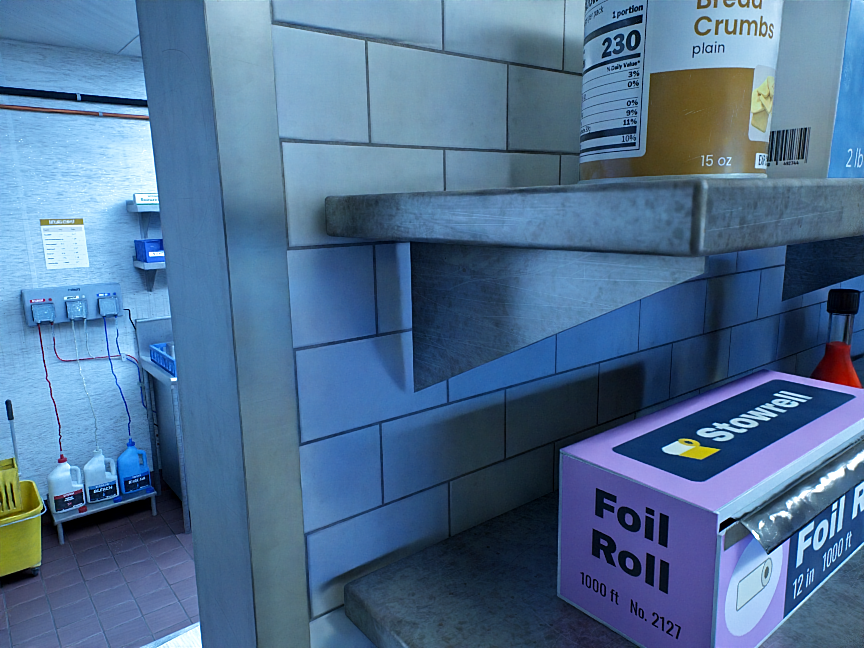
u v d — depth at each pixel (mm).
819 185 289
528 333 418
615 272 357
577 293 381
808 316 1066
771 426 517
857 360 1182
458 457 602
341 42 465
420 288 509
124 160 3668
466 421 602
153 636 2711
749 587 416
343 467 520
